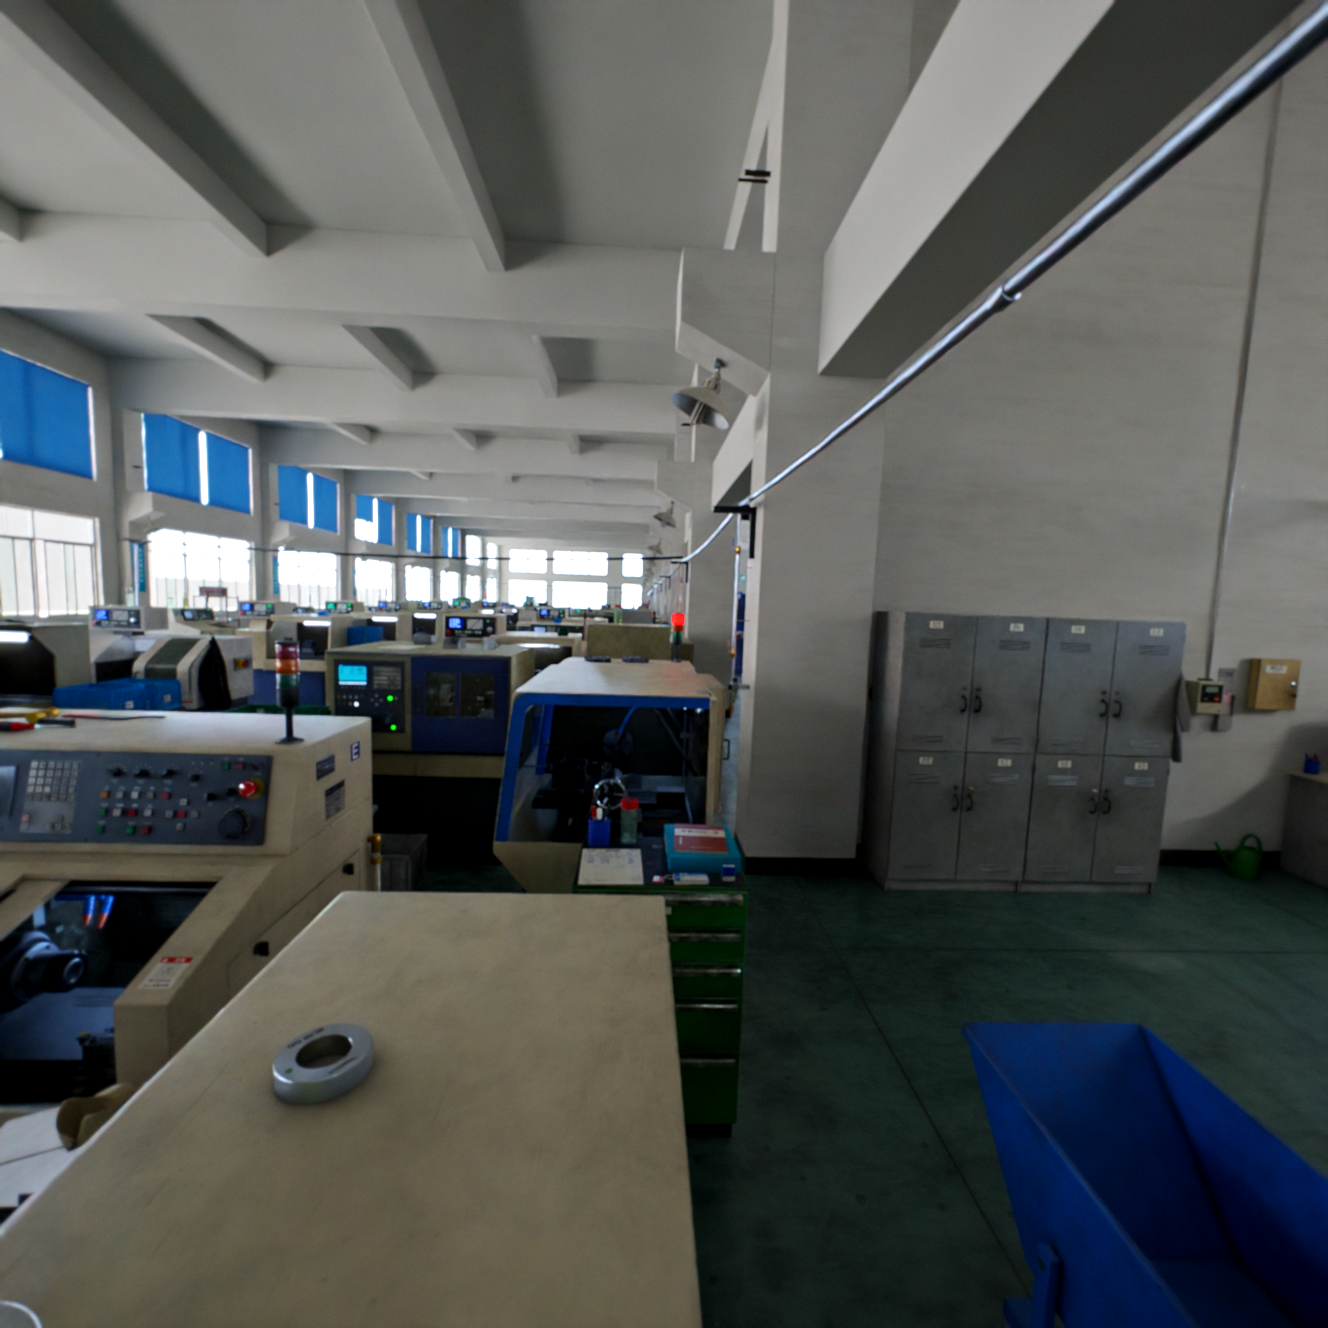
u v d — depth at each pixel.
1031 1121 1.435
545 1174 0.440
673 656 5.759
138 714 1.932
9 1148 0.833
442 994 0.634
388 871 3.840
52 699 5.256
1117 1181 1.557
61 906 1.576
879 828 4.311
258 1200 0.414
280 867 1.521
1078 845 4.196
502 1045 0.565
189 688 6.518
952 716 4.067
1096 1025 1.774
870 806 4.486
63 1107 0.770
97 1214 0.401
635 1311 0.357
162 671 6.490
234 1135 0.462
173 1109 0.483
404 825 4.309
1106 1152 1.592
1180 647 4.087
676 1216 0.413
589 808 2.687
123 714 1.925
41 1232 0.389
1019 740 4.100
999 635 4.026
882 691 4.332
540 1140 0.468
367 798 2.011
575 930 0.765
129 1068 1.171
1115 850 4.211
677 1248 0.393
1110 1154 1.590
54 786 1.543
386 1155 0.451
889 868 4.154
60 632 5.292
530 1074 0.532
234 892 1.416
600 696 2.500
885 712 4.268
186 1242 0.386
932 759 4.089
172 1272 0.369
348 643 9.779
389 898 0.829
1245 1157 1.468
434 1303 0.358
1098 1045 1.743
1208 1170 1.559
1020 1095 1.501
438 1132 0.471
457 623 6.457
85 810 1.540
